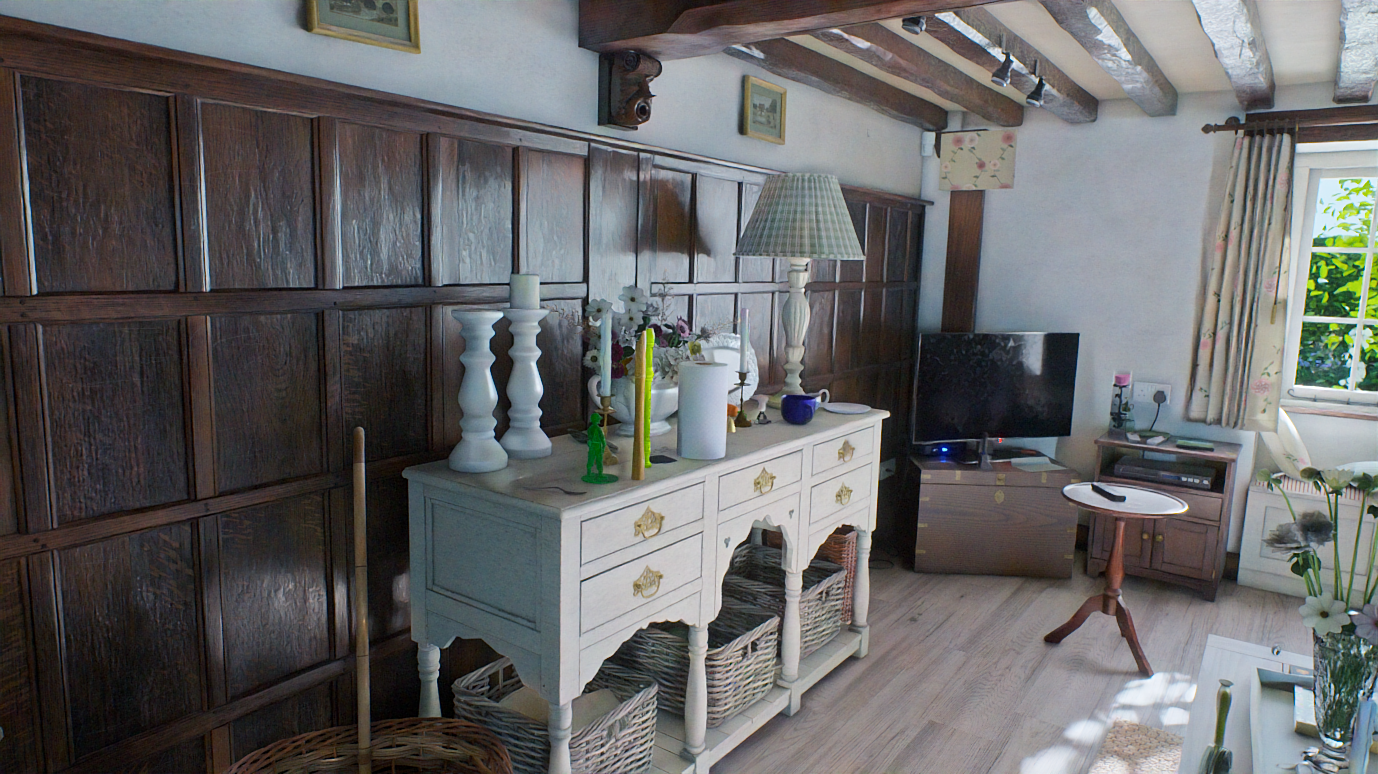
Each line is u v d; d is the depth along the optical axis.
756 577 3.201
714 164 2.867
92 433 1.512
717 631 2.704
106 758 1.576
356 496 1.759
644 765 2.122
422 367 2.060
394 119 1.916
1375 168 3.716
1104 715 2.661
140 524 1.580
